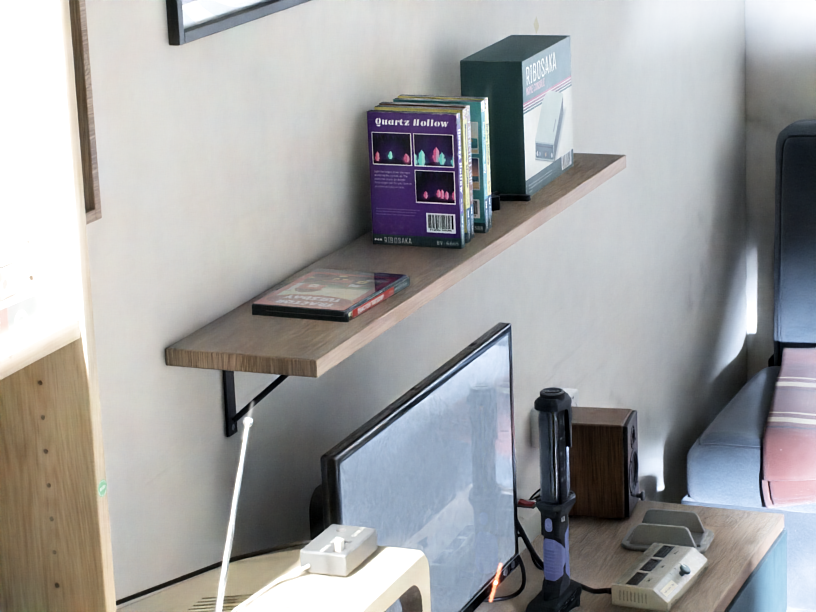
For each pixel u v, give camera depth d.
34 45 2.045
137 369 2.856
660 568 3.701
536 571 3.808
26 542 2.181
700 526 3.914
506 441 3.557
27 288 2.111
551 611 3.591
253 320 3.018
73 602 2.178
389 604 2.411
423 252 3.327
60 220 2.079
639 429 4.799
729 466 4.687
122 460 2.835
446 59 3.714
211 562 3.068
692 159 5.039
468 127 3.355
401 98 3.425
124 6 2.774
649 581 3.651
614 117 4.523
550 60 3.700
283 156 3.193
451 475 3.355
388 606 2.409
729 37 5.255
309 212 3.280
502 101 3.595
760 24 5.358
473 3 3.807
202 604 2.412
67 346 2.110
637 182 4.685
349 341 2.920
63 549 2.167
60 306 2.102
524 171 3.611
